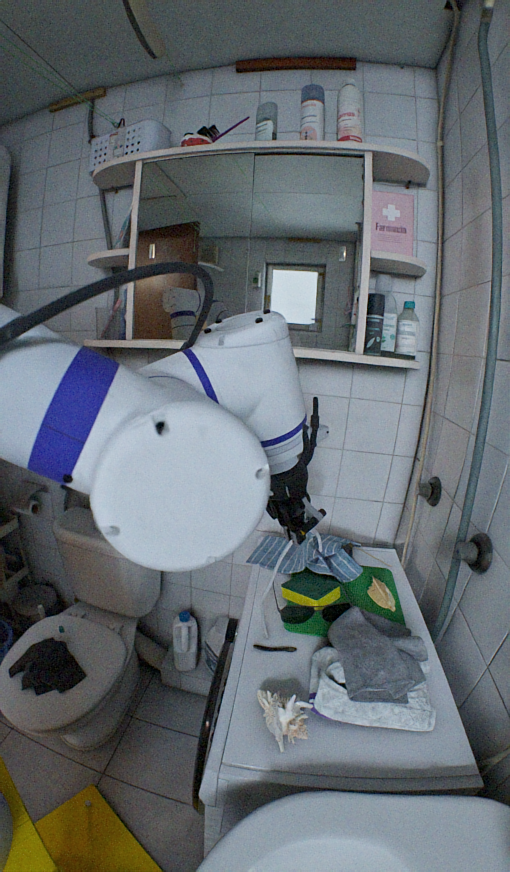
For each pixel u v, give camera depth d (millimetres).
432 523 716
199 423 161
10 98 771
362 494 964
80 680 774
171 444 159
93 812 647
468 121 508
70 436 166
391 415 893
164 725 998
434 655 477
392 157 614
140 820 654
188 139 707
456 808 214
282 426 354
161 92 792
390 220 689
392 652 432
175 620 1152
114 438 156
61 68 683
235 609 1170
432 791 263
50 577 1371
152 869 519
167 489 164
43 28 521
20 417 155
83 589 1080
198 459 165
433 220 740
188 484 167
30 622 1174
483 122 452
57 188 938
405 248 698
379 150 598
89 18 517
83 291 157
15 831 246
